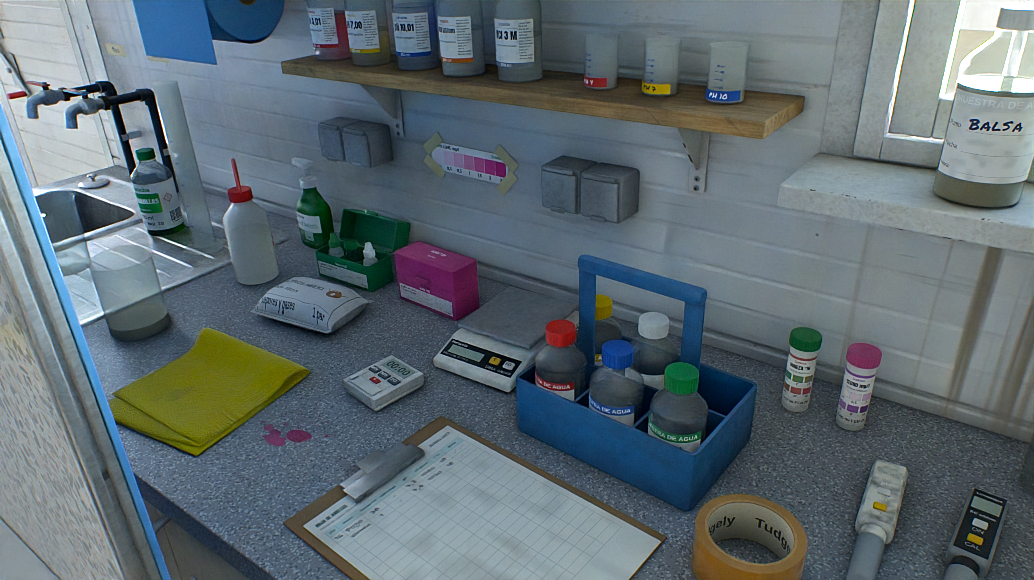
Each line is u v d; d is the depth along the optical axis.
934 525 0.729
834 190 0.733
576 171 1.002
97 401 0.484
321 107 1.350
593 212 1.005
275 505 0.789
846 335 0.915
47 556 0.827
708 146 0.922
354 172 1.366
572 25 0.976
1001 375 0.823
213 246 1.437
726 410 0.864
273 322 1.148
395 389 0.940
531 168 1.110
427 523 0.752
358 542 0.732
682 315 1.050
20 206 0.418
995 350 0.816
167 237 1.488
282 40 1.342
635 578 0.685
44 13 2.011
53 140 2.307
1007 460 0.808
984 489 0.770
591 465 0.824
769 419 0.887
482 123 1.135
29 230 0.425
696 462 0.730
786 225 0.905
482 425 0.898
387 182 1.321
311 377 1.006
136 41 1.646
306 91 1.358
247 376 0.998
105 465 0.503
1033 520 0.730
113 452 0.501
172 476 0.837
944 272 0.817
